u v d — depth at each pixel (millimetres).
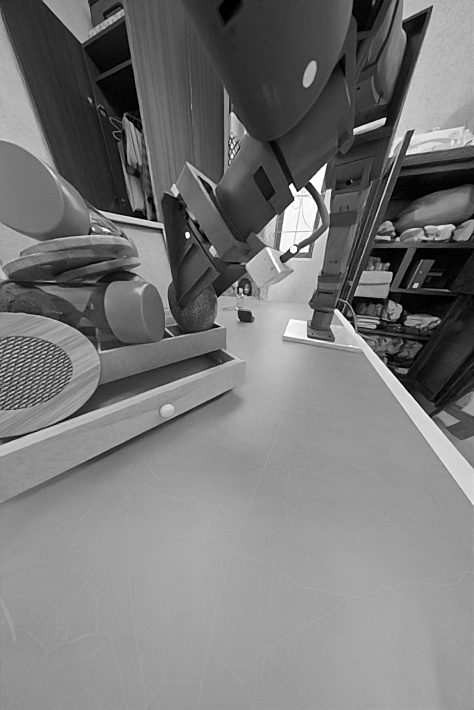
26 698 75
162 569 108
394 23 131
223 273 237
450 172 814
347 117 110
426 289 1110
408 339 1293
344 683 80
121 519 129
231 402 248
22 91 944
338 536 126
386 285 1075
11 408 124
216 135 1261
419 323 1124
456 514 141
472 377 855
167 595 100
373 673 83
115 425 153
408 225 1000
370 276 1104
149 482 152
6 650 84
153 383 241
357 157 255
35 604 95
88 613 94
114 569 108
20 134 967
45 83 969
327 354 413
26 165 137
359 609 98
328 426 217
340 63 90
